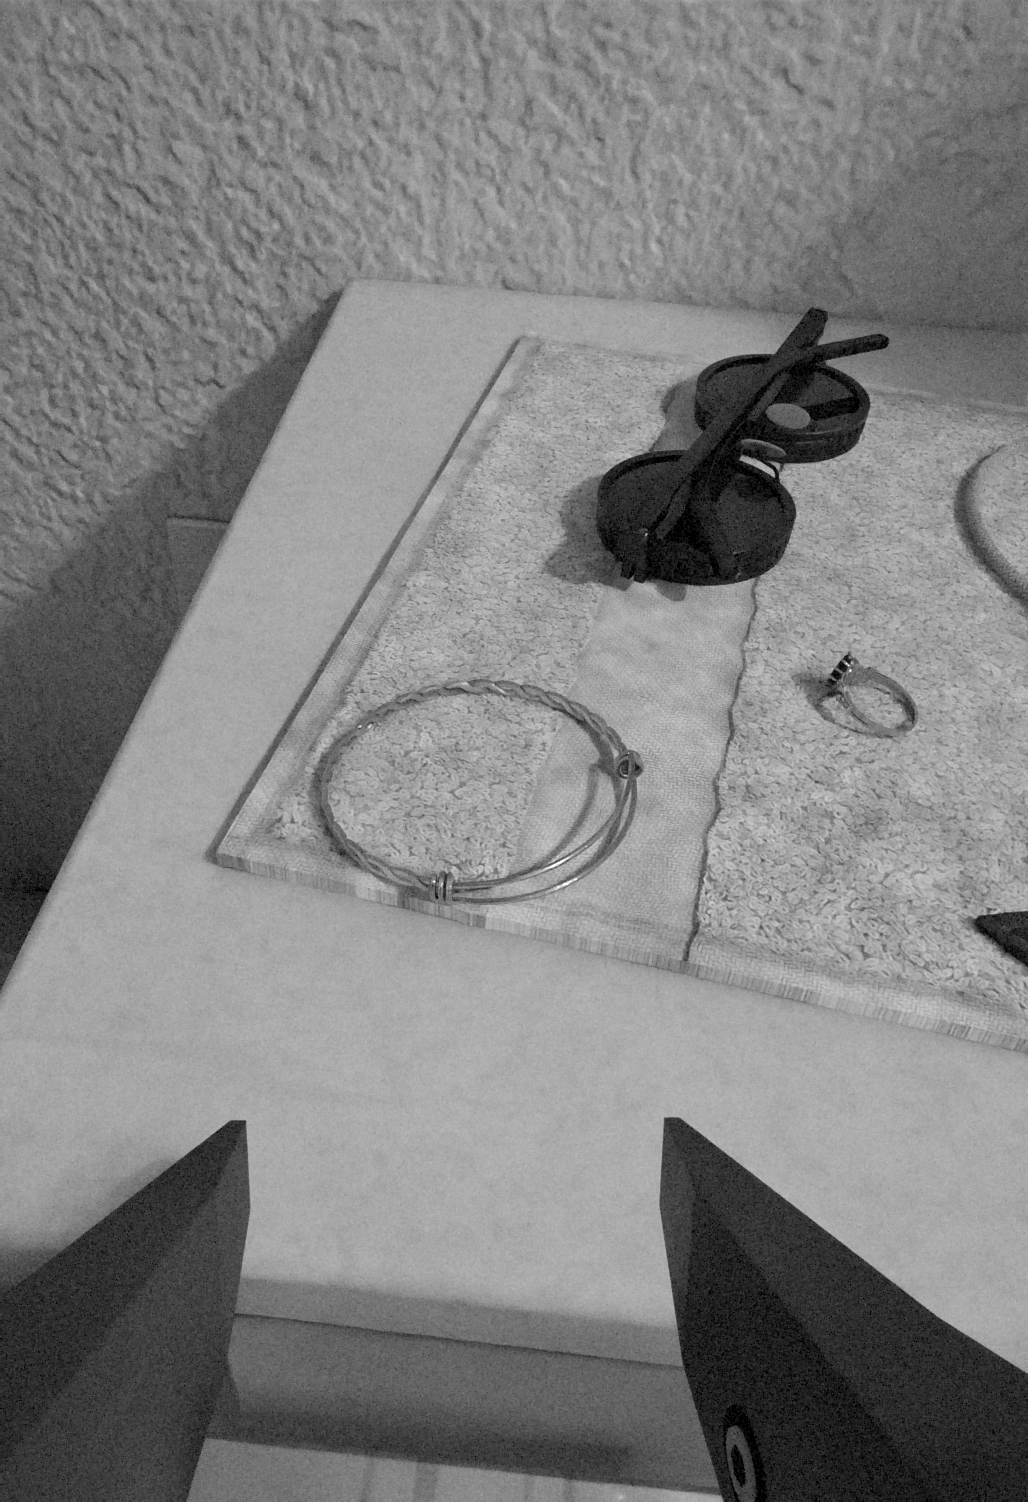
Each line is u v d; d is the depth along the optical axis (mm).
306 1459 179
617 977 223
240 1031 211
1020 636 299
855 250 434
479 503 333
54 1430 75
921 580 315
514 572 310
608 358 403
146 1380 90
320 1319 191
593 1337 185
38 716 628
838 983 219
